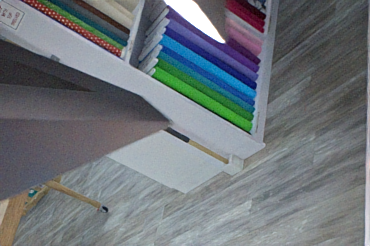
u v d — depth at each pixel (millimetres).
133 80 2305
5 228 3630
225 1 93
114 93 105
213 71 2548
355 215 1871
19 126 73
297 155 2292
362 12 2272
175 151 2731
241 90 2620
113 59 2216
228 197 2654
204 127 2495
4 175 78
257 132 2538
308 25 2607
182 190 3059
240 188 2589
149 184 3600
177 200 3139
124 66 2240
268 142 2526
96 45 2187
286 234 2159
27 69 92
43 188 6040
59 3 2181
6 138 73
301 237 2073
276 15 2919
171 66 2403
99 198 4417
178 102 2375
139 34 2743
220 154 2659
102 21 2267
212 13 92
